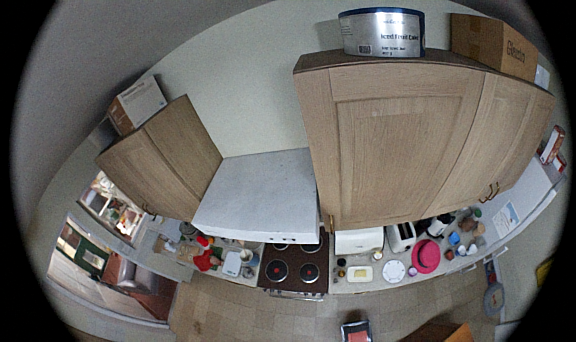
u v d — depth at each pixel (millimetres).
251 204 618
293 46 502
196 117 727
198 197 695
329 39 470
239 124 759
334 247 1041
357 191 502
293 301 1488
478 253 582
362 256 1019
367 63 254
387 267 881
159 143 509
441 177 415
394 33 228
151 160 541
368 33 258
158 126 505
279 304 1483
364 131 351
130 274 1365
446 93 244
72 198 554
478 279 738
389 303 1158
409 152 371
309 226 494
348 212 601
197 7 231
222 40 495
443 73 218
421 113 293
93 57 112
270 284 1019
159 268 1402
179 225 1504
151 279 1462
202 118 753
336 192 513
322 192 520
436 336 419
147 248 1341
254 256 1118
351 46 317
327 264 1054
